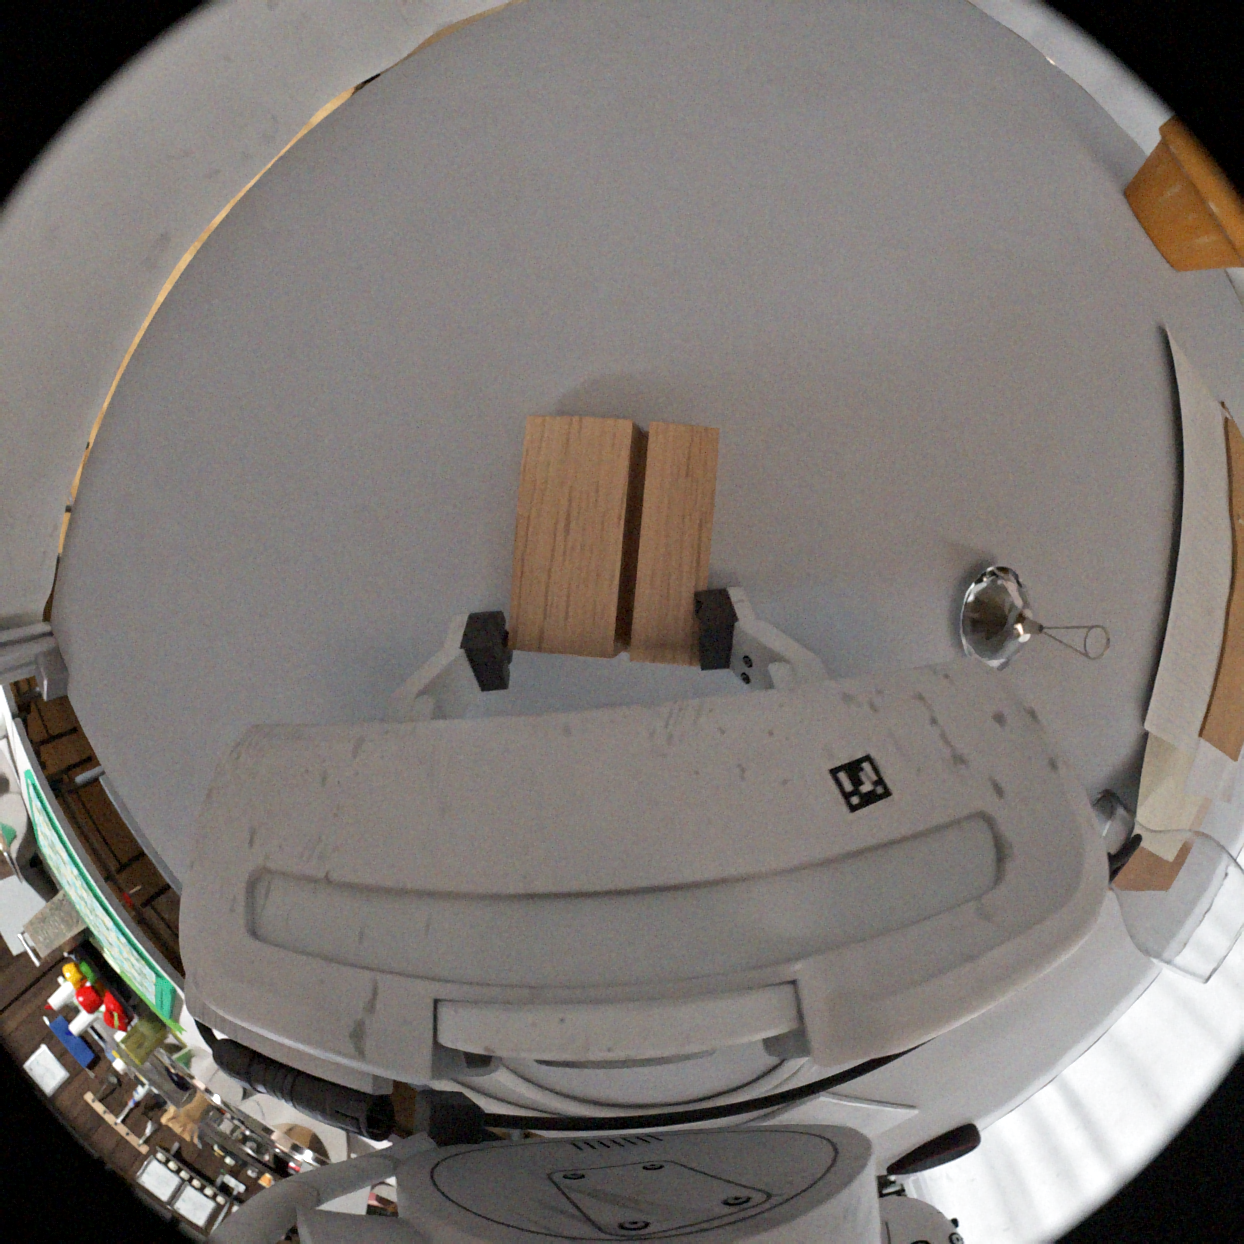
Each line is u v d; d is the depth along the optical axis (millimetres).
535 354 140
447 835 73
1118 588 140
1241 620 122
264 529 152
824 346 136
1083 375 126
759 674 122
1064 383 128
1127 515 134
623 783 80
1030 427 134
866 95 106
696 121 119
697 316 136
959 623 147
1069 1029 198
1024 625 120
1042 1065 210
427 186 128
